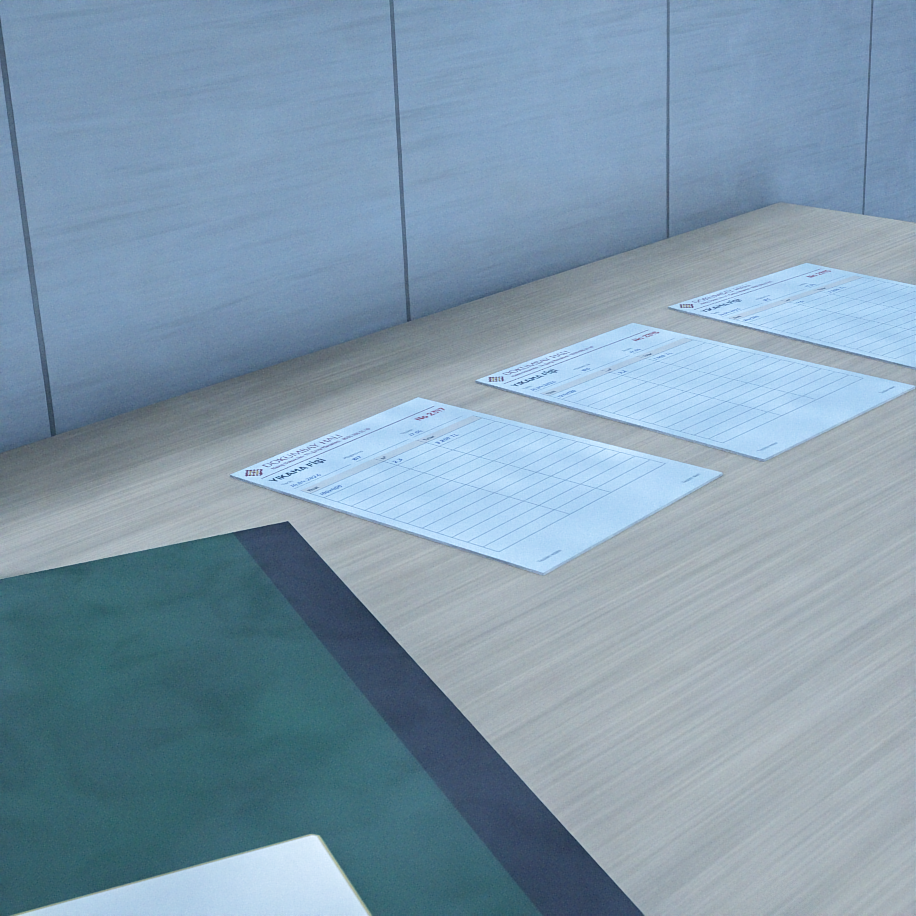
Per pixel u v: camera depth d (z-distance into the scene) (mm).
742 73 978
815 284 849
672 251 924
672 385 717
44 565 575
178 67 706
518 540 576
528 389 720
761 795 427
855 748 446
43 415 697
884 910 382
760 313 807
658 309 824
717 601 529
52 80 666
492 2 825
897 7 1077
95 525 606
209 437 684
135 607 500
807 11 1010
